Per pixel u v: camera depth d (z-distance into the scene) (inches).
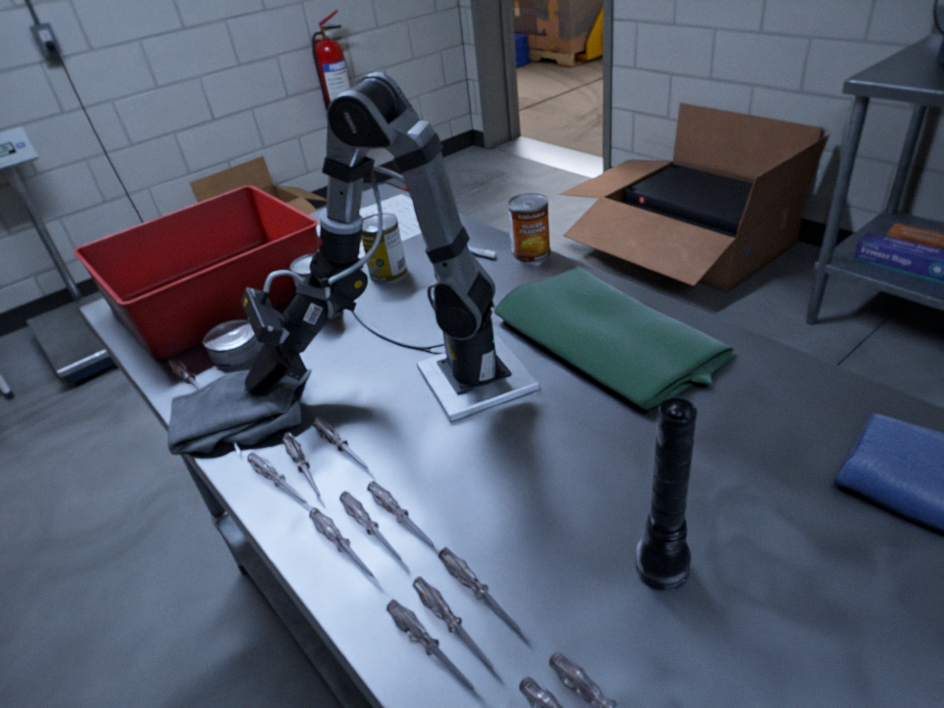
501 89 162.62
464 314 35.27
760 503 30.69
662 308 44.10
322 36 131.77
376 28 142.72
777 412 35.25
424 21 149.38
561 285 45.28
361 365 42.68
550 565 29.27
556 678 25.26
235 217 56.42
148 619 69.00
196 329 45.98
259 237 58.34
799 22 100.13
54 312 115.31
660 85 122.99
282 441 37.69
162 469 86.94
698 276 97.93
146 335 43.88
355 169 33.16
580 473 33.35
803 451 32.91
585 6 214.25
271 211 54.51
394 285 50.40
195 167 129.83
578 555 29.52
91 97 114.15
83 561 76.09
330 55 131.74
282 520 33.01
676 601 27.25
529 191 144.94
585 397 37.87
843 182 83.56
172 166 127.05
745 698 23.95
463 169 159.41
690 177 120.32
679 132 123.14
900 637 25.08
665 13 115.80
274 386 40.39
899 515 29.36
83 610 70.76
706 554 28.85
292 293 49.83
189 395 41.44
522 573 29.10
